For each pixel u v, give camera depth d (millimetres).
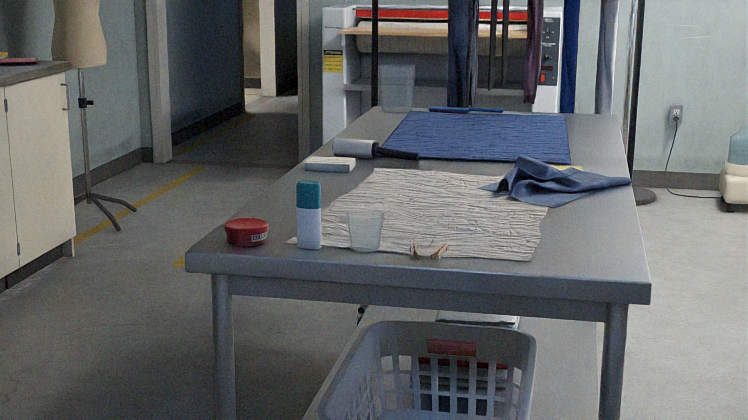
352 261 1726
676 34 5835
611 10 3287
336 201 2122
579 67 5989
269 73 9538
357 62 6069
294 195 2177
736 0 5725
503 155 2579
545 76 5540
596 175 2358
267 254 1762
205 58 7740
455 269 1689
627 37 5893
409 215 2018
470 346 2741
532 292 1670
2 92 3979
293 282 1795
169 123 6711
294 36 10139
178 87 7245
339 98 5808
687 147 5981
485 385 2658
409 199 2145
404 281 1710
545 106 5587
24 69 4149
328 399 2039
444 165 2482
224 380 1863
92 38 4914
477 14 3822
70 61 4451
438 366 2693
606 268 1696
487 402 2452
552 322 3209
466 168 2450
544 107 5589
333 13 5692
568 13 3319
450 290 1698
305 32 6253
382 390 2471
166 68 6611
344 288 1778
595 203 2124
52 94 4361
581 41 5950
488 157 2552
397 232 1899
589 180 2315
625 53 5917
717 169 5978
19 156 4128
